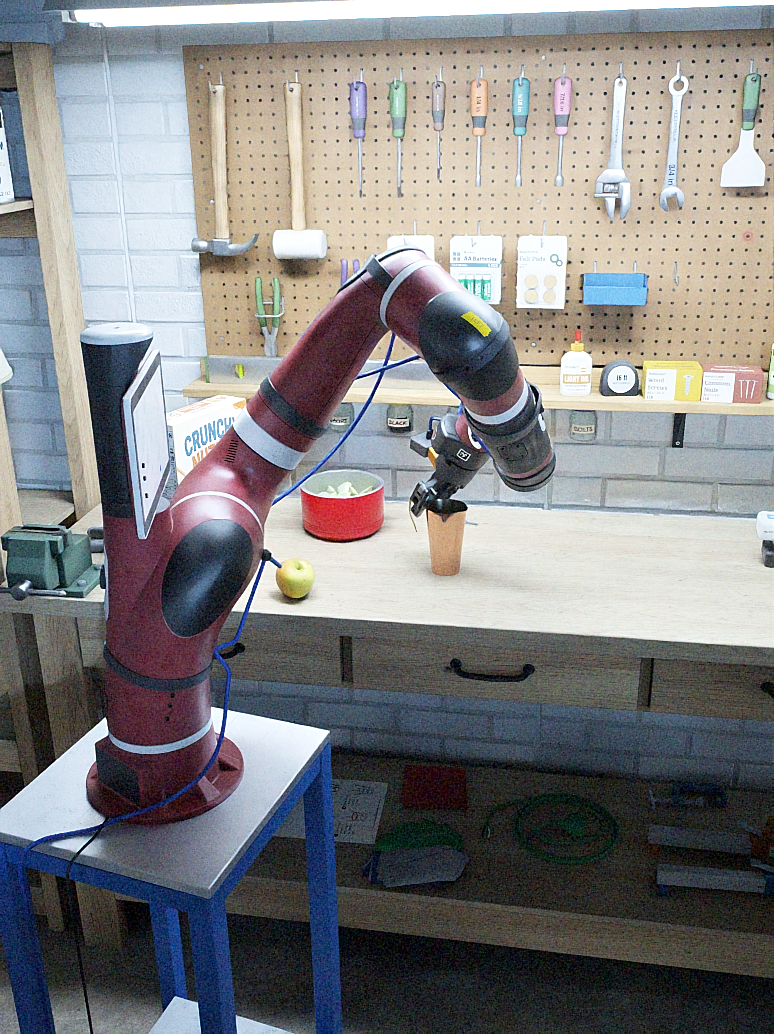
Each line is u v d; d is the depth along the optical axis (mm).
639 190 1963
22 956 1379
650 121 1916
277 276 2148
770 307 1998
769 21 1848
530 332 2097
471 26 1933
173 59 2054
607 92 1911
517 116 1908
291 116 1982
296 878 2113
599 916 2002
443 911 2067
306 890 2110
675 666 1764
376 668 1870
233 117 2046
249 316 2190
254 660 1911
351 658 1894
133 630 1261
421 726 2518
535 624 1743
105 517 1242
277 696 2567
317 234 2046
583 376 2035
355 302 1340
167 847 1271
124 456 1199
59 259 2139
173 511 1307
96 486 2361
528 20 1913
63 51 2082
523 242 1960
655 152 1934
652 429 2151
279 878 2114
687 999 2116
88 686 2036
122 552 1242
